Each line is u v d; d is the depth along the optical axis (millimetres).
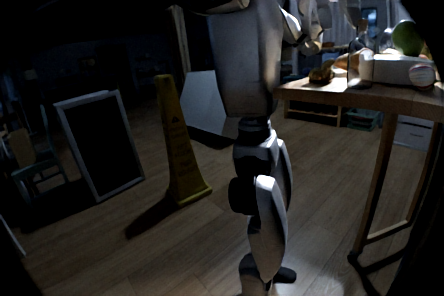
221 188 1645
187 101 2899
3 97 3749
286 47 5418
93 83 5073
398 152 1737
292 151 2061
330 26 324
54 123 5599
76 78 7010
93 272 1044
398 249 903
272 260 513
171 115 1340
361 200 1286
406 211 1113
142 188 1799
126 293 923
